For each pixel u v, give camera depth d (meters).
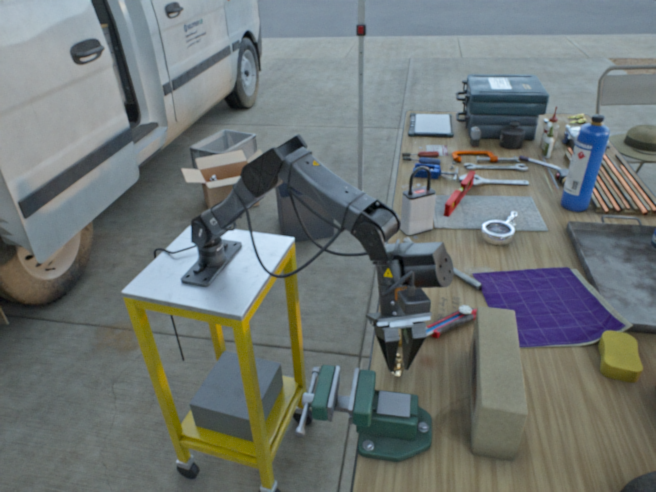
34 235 1.849
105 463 1.599
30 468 1.595
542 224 1.310
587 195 1.332
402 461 0.755
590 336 0.953
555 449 0.758
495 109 1.783
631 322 0.950
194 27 3.423
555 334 0.963
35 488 1.535
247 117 4.550
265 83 5.549
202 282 1.126
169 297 1.101
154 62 2.967
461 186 1.443
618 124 3.955
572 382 0.866
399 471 0.741
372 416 0.758
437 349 0.950
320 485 1.501
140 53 2.942
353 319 2.133
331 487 1.494
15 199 1.739
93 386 1.880
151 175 3.538
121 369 1.949
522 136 1.734
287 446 1.621
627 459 0.738
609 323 0.961
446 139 1.868
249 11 4.502
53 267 2.320
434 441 0.781
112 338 2.104
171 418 1.366
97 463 1.600
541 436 0.779
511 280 1.116
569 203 1.359
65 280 2.336
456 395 0.855
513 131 1.738
